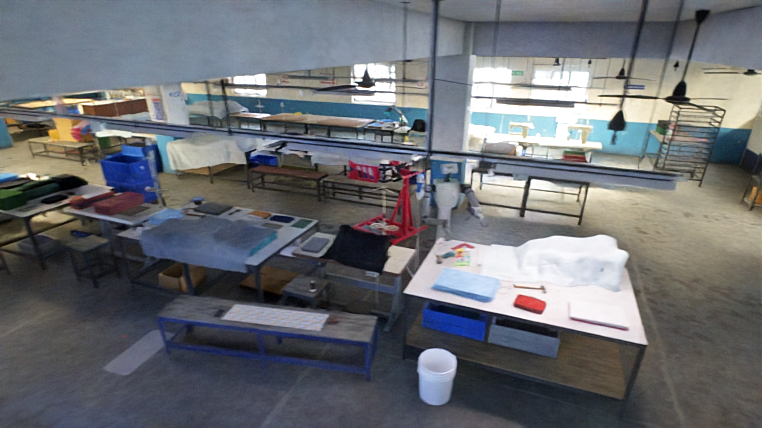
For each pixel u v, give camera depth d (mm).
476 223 7001
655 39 5751
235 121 15503
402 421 3337
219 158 8427
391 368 3877
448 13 4530
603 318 3283
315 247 4381
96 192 5624
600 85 10979
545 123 11819
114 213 5177
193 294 4666
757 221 7195
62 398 3518
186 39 1745
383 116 13461
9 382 3676
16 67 1218
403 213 6096
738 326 4503
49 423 3289
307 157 8592
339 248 4238
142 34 1561
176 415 3370
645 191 8605
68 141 10200
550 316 3365
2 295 4912
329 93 8131
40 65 1273
